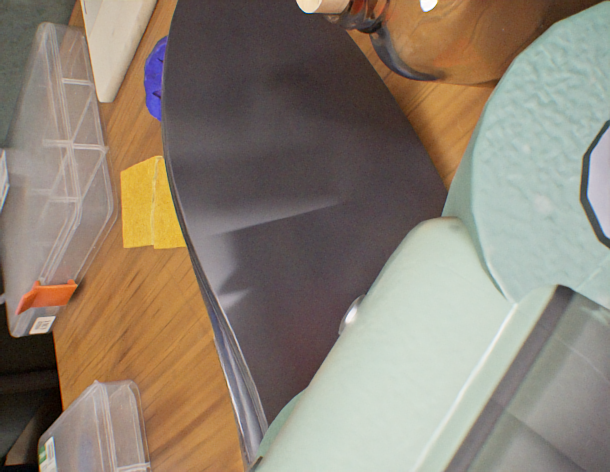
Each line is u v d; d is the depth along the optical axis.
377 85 0.277
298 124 0.261
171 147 0.243
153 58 0.422
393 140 0.271
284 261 0.244
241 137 0.252
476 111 0.271
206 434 0.477
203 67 0.257
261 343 0.235
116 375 0.627
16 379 1.636
